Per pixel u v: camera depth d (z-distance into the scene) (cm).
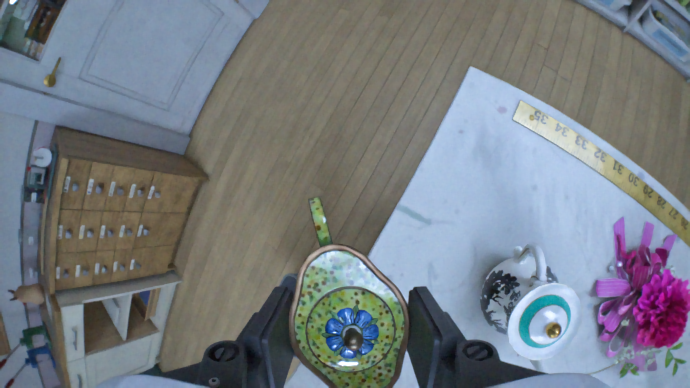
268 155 136.0
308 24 137.8
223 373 5.0
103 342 101.5
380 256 24.6
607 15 83.2
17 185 62.1
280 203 131.1
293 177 130.1
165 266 140.6
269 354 6.7
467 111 23.3
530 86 99.5
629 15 73.9
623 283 16.0
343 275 10.1
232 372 5.1
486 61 106.5
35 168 57.6
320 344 8.5
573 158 19.8
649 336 11.6
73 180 70.2
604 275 17.6
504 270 18.0
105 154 88.2
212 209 145.5
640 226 16.6
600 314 17.0
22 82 50.4
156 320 143.1
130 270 114.8
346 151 123.1
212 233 144.1
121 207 97.8
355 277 10.1
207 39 131.6
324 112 128.4
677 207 14.9
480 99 23.0
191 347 145.5
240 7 137.0
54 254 67.0
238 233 137.9
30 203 71.2
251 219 135.8
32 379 69.7
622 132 83.1
